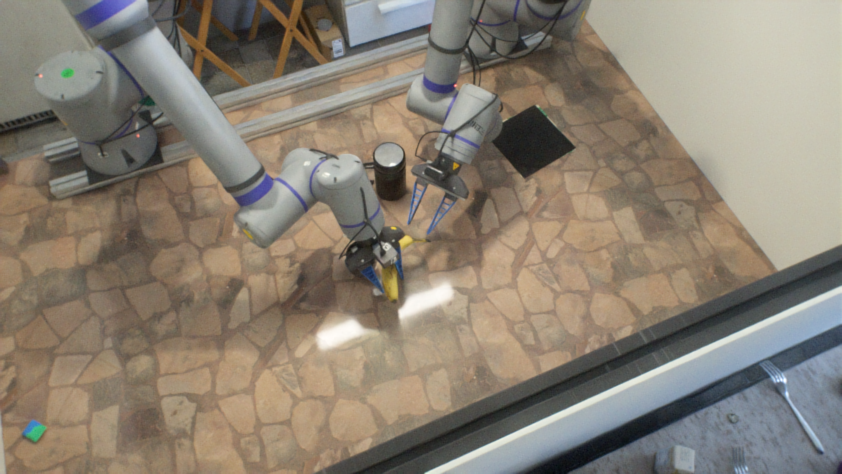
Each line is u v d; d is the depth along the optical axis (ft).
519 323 4.970
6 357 4.761
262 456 4.447
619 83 6.217
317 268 5.169
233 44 9.498
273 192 4.086
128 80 4.919
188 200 5.462
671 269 5.229
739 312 2.084
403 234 4.537
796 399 4.042
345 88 6.118
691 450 3.554
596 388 1.921
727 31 4.857
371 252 4.443
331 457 4.452
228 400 4.633
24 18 7.150
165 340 4.846
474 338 4.902
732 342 2.043
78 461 4.412
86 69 4.748
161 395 4.642
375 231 4.084
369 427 4.558
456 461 1.809
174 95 3.560
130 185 5.525
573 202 5.531
